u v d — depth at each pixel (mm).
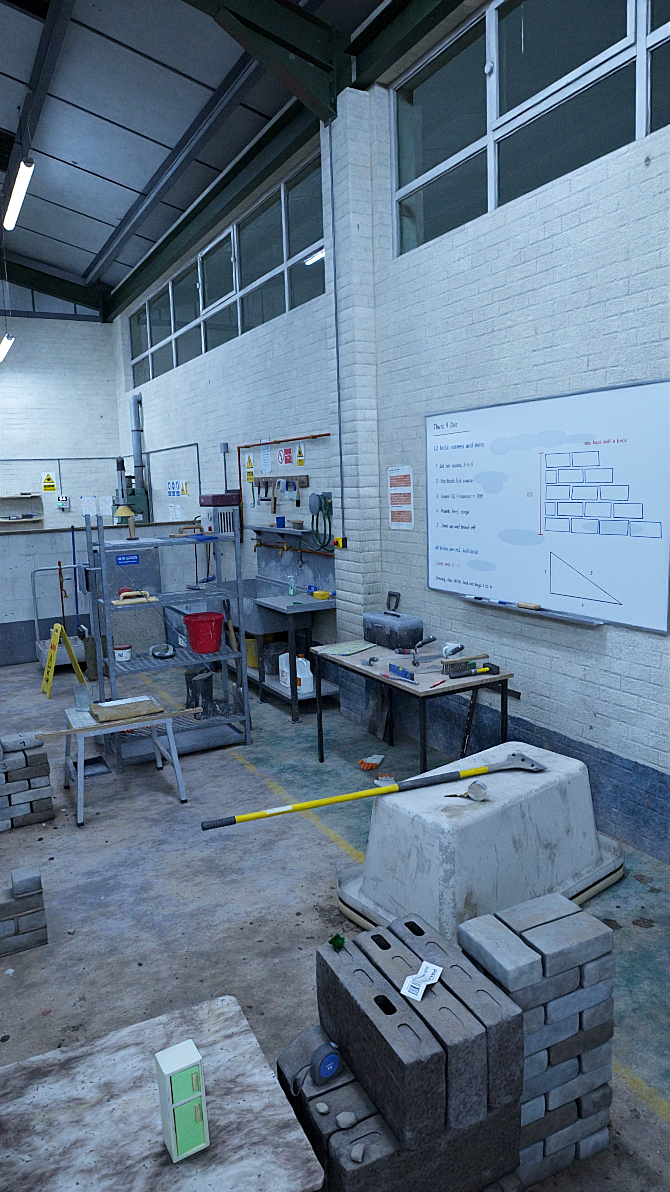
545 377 3721
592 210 3358
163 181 7503
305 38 4772
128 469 11437
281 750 4980
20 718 5853
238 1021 1852
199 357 8135
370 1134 1533
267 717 5689
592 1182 1846
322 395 5773
